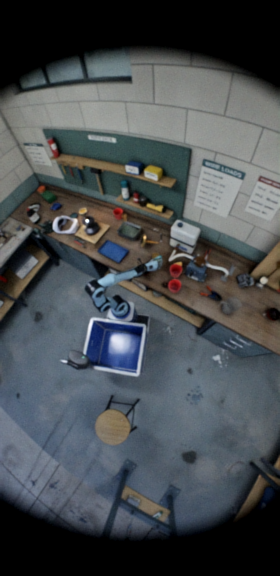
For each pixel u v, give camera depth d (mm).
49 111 1259
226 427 1860
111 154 1405
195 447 1808
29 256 2430
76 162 1548
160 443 1862
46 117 1331
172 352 2267
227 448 1763
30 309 2658
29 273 2556
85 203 2173
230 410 1932
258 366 2092
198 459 1750
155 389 2111
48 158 1852
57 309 2621
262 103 640
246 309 1500
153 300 2323
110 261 1796
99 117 1150
